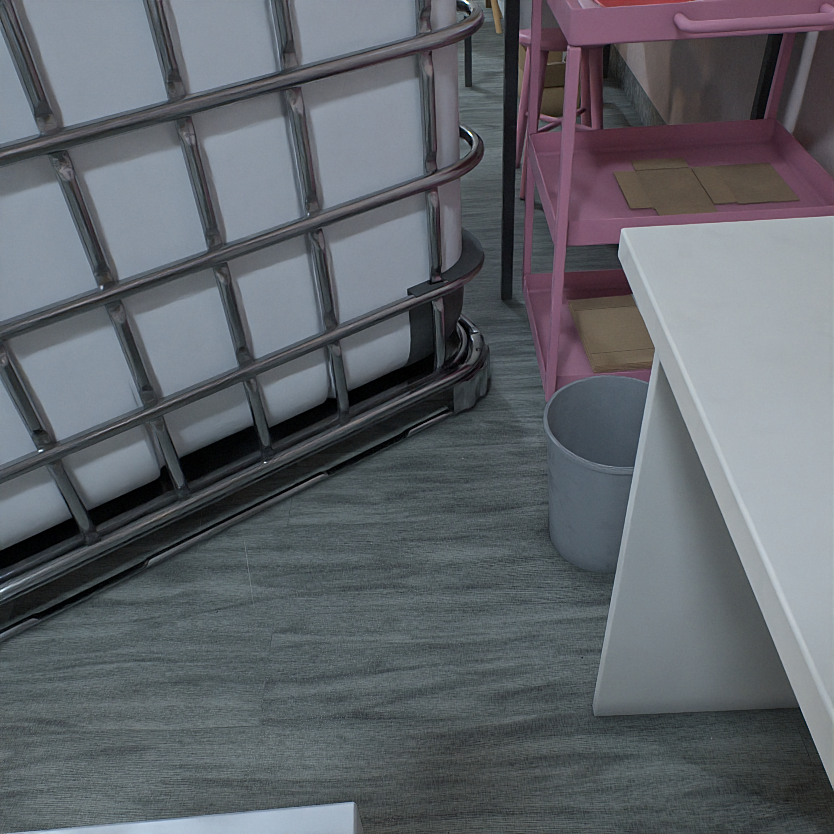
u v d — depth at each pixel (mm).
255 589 1337
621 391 1298
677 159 1563
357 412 1490
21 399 1076
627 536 871
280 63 1050
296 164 1160
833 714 337
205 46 992
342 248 1277
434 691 1179
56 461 1170
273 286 1241
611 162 1583
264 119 1087
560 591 1300
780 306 563
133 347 1132
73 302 1039
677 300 576
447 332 1546
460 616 1275
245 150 1095
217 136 1062
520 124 2418
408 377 1591
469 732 1128
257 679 1210
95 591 1340
